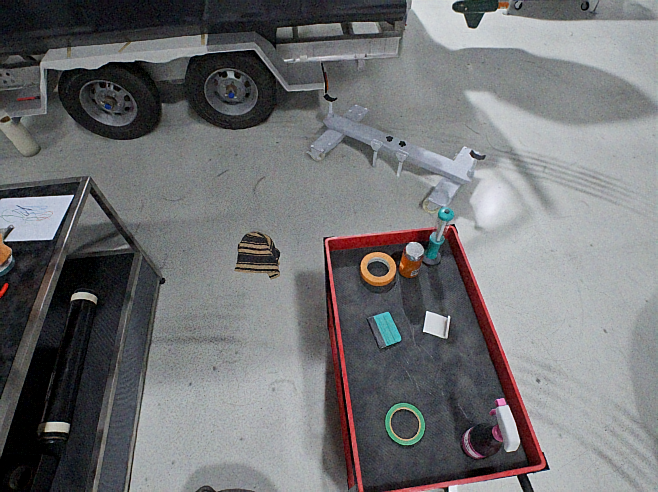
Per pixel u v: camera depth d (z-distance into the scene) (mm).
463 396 1002
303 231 2306
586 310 1982
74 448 1308
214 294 2047
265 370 1800
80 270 1765
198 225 2335
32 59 2763
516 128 2918
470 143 2805
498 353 1025
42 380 1452
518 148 2774
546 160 2696
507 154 2733
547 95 3202
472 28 3594
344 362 997
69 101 2497
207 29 2294
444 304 1167
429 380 1029
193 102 2643
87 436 1334
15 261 1200
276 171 2623
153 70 2650
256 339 1894
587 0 4166
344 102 3118
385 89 3236
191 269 2142
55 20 2074
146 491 1495
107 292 1694
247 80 2642
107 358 1510
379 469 901
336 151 2748
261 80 2575
